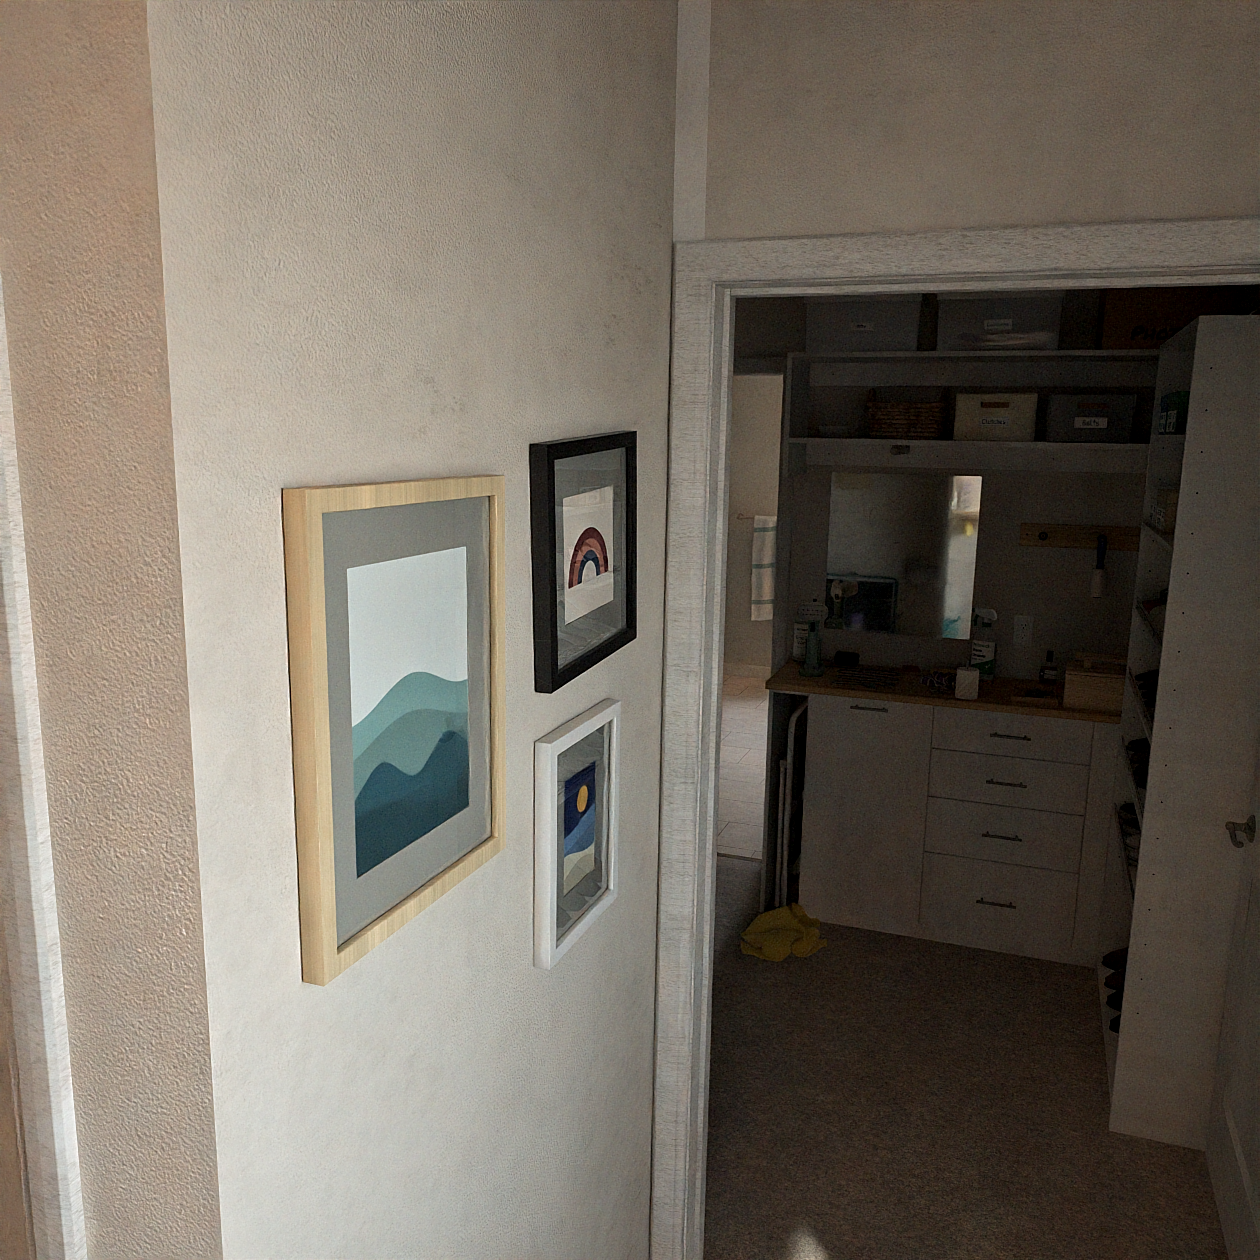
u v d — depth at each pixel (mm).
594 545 1443
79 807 836
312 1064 958
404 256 991
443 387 1073
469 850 1174
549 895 1368
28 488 799
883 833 3940
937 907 3917
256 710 849
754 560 7929
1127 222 1444
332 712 919
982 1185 2683
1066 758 3673
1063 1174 2728
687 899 1847
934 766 3834
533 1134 1444
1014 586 4073
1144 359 3689
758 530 7883
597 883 1553
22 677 818
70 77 724
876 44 1527
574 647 1403
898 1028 3385
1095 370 3836
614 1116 1755
